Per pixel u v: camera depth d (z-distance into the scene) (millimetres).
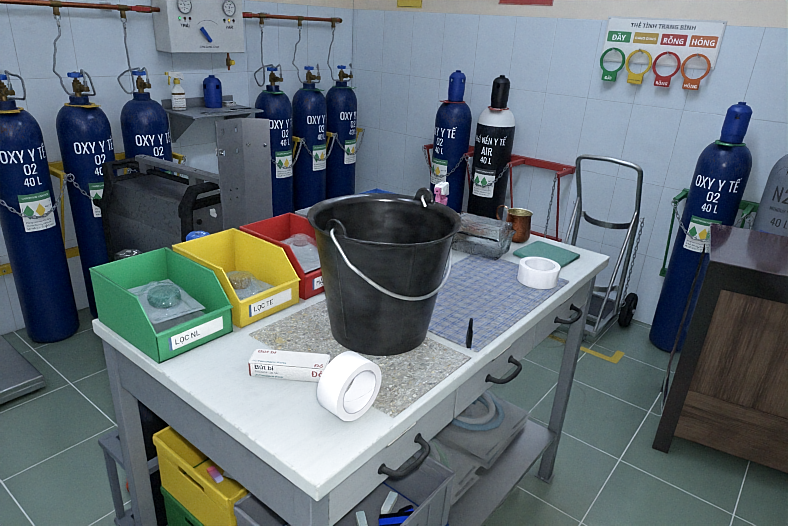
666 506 1971
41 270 2548
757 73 2573
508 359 1352
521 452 1865
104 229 2616
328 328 1213
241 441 915
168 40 2829
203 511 1308
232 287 1176
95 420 2217
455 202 3595
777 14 2470
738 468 2167
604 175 3146
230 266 1430
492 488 1711
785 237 2186
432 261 1043
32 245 2491
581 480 2063
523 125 3369
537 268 1530
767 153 2635
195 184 2359
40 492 1877
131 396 1274
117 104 2857
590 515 1916
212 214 2384
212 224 2408
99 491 1894
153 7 2777
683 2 2679
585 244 3332
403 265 1012
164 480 1410
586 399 2523
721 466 2172
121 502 1646
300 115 3585
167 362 1068
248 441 899
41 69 2547
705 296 1960
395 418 953
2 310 2717
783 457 2019
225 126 2151
